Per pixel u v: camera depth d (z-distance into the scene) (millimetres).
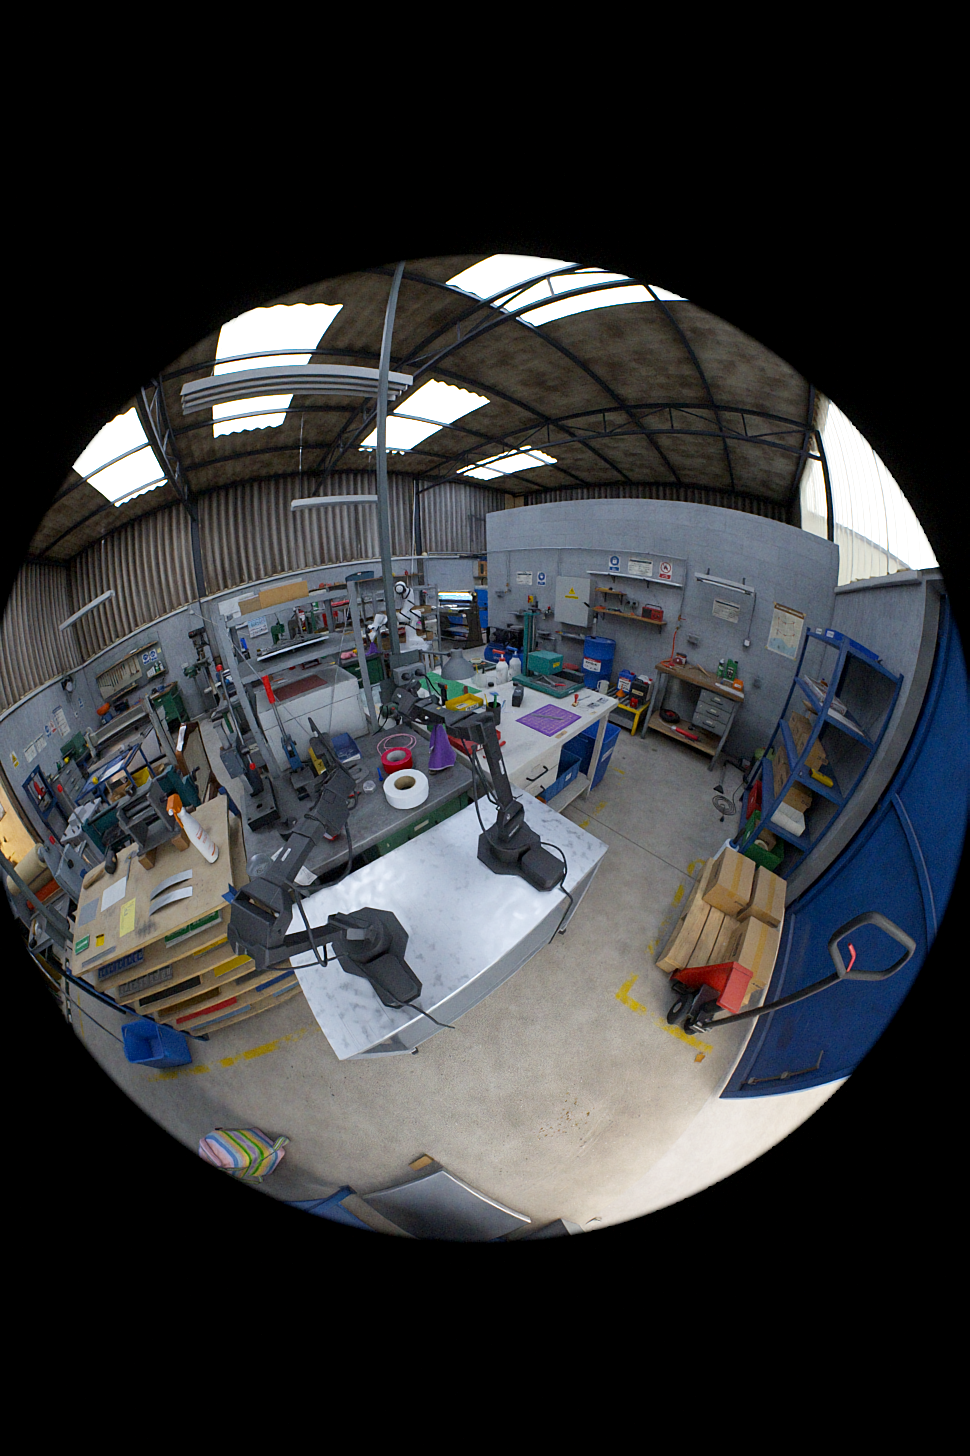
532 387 1605
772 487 1752
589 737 1991
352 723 1340
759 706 2070
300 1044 689
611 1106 459
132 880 456
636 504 2118
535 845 875
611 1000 934
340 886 749
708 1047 548
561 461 4038
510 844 797
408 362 947
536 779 1283
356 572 5260
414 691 981
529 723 1420
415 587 3005
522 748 1243
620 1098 484
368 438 2725
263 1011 775
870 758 487
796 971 527
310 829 408
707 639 2296
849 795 625
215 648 3854
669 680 2843
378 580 5695
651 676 3005
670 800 2056
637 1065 611
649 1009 843
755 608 1731
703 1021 557
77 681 1403
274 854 751
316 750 552
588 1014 896
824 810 875
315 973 511
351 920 537
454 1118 492
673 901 1331
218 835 727
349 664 2636
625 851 1699
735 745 2433
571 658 3793
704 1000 666
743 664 2073
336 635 1348
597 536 2675
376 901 717
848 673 814
